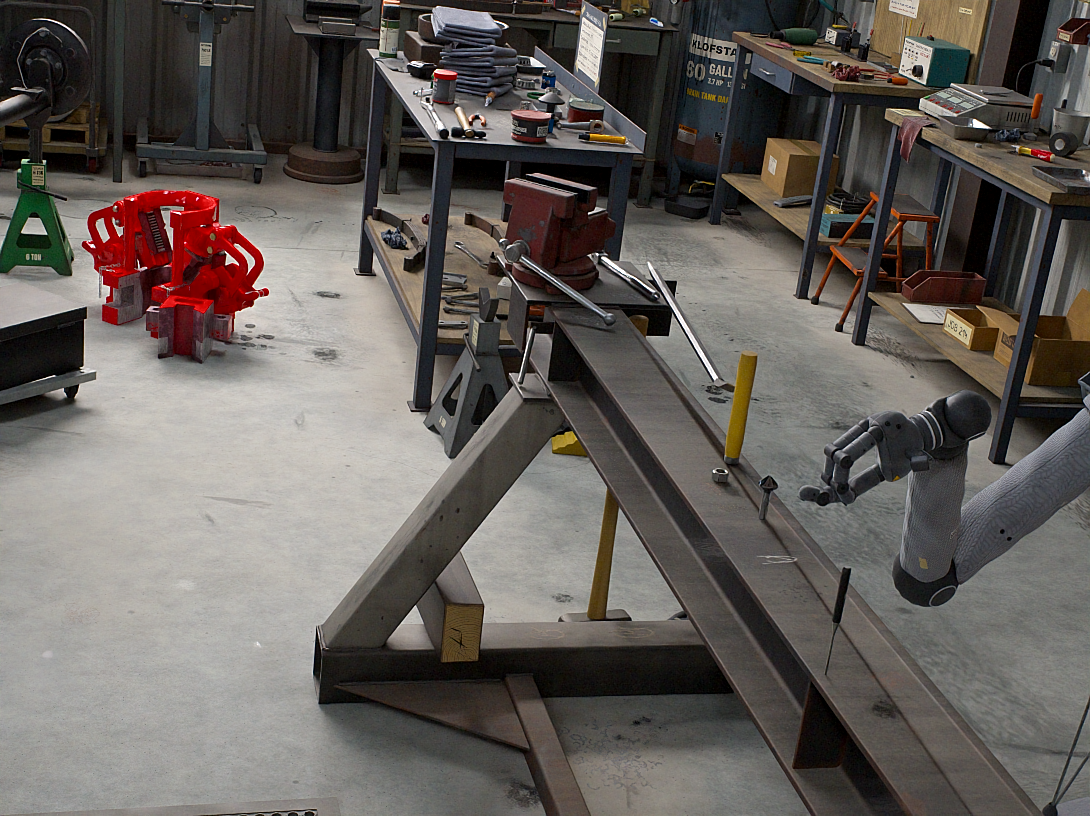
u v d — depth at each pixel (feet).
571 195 10.619
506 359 18.263
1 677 11.047
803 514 15.187
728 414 17.443
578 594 13.160
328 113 24.783
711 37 25.214
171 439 15.110
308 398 16.466
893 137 19.351
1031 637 13.380
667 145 27.844
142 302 18.074
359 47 25.996
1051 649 13.222
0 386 14.897
